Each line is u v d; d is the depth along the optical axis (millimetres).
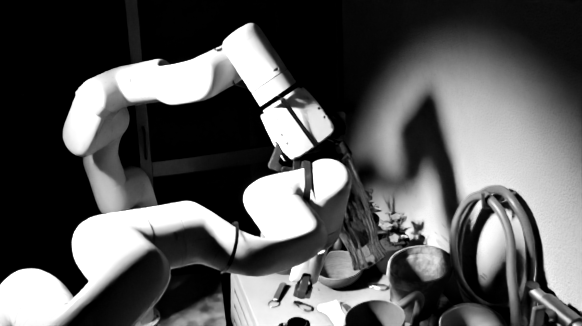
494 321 790
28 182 4004
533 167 772
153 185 1711
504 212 773
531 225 766
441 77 1102
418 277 1030
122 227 653
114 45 4446
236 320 1311
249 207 788
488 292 872
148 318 1363
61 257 2996
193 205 716
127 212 697
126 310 580
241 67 1004
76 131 1227
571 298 677
